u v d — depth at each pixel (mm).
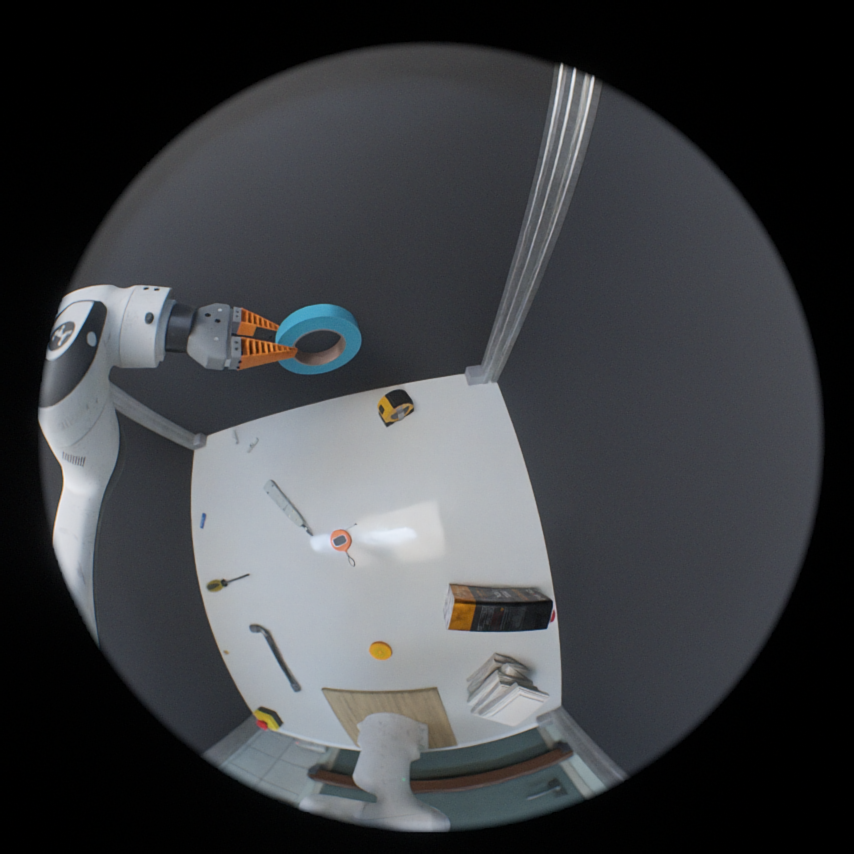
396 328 385
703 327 73
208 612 310
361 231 199
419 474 487
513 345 433
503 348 451
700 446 100
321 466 489
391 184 146
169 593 209
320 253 211
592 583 262
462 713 266
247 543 412
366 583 403
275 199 114
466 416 536
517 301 318
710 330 66
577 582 305
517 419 496
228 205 85
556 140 62
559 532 372
